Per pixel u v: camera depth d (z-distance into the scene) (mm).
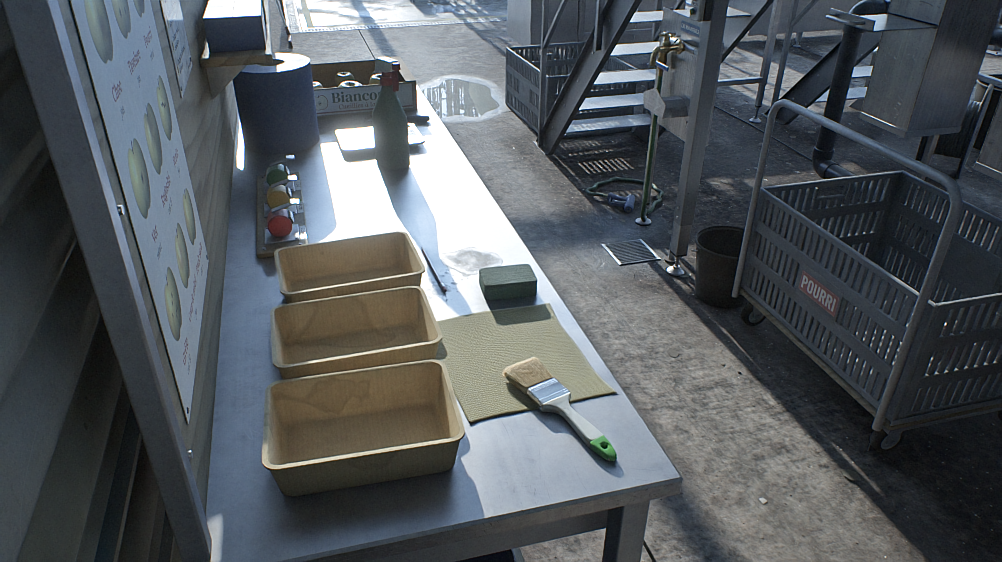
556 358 1128
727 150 4413
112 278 622
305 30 7395
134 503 888
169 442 720
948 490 2079
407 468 900
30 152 689
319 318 1166
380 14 8073
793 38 6971
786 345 2687
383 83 1711
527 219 3610
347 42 6932
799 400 2420
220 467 934
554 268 3188
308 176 1763
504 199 3817
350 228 1520
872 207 2709
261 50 1463
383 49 6682
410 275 1225
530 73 4658
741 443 2247
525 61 4697
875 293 2082
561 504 881
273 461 886
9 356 582
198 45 1442
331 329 1178
